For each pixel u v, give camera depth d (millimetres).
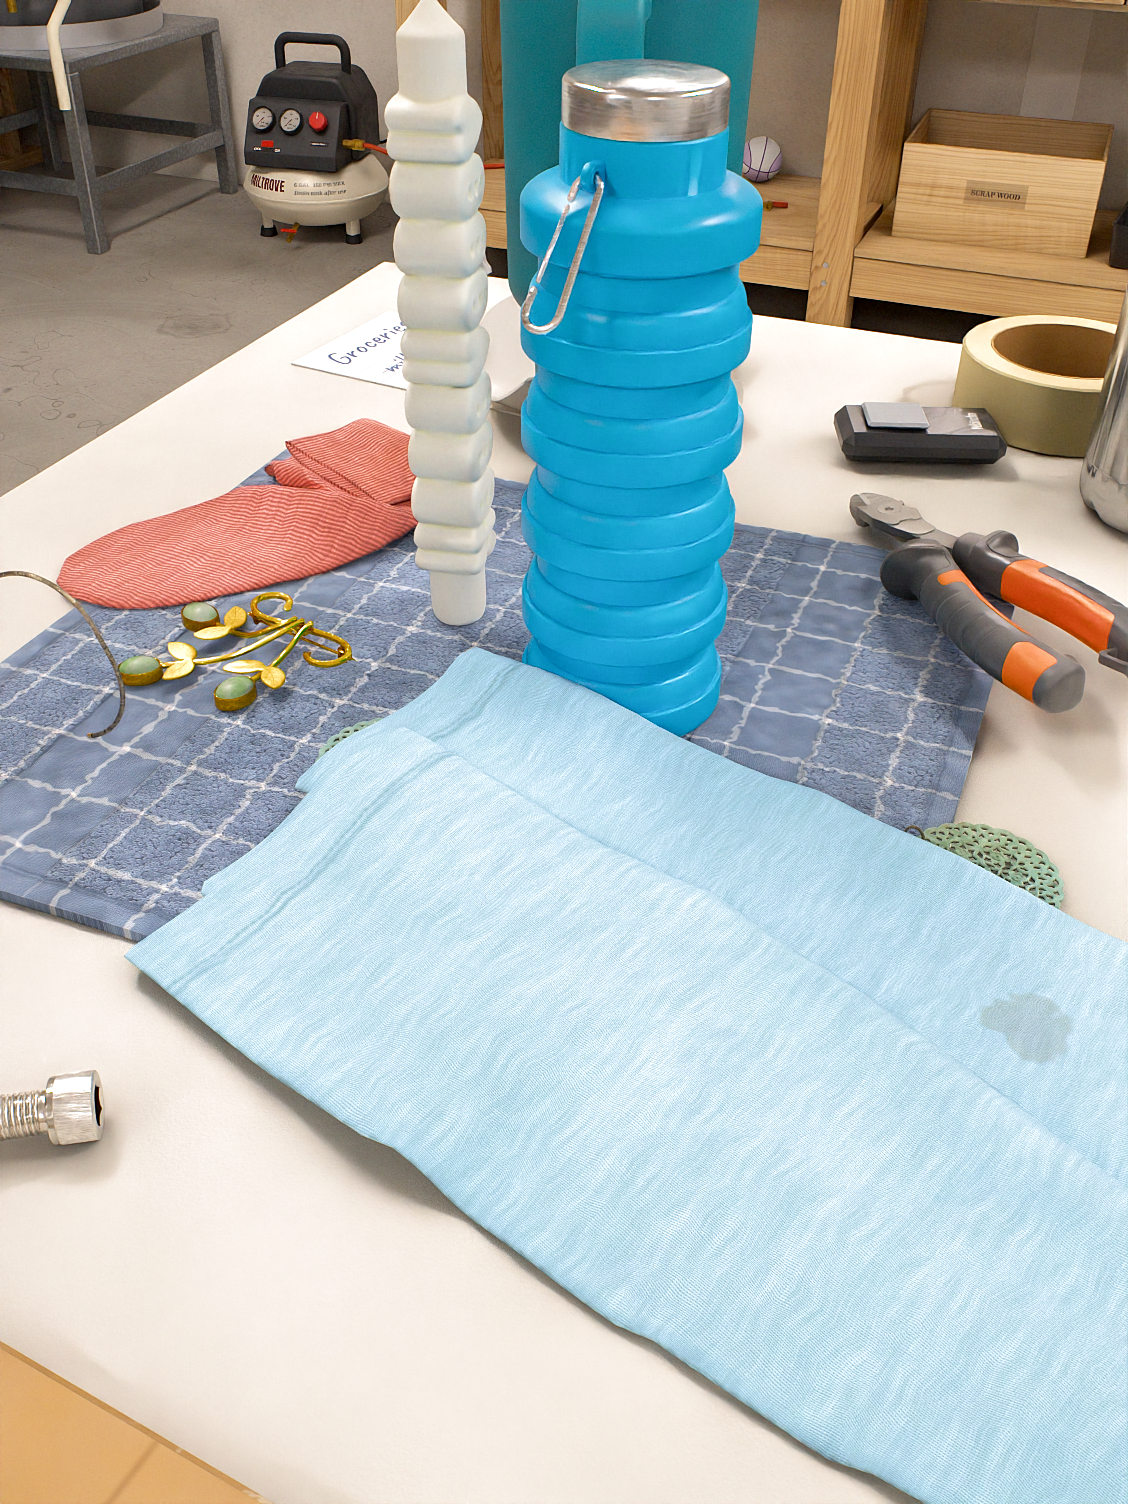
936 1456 301
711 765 478
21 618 588
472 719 501
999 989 406
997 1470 297
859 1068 372
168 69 4172
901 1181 349
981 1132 357
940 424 712
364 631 575
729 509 485
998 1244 337
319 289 3526
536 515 478
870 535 656
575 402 445
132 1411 316
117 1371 324
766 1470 307
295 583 606
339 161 3656
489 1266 347
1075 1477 293
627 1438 312
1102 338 774
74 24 3555
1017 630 526
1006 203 3113
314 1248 350
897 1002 402
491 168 3658
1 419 2868
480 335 513
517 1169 361
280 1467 306
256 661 545
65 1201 360
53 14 3360
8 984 421
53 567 623
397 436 701
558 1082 371
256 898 434
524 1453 310
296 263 3687
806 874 439
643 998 390
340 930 420
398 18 3260
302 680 546
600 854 433
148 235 3865
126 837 469
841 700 537
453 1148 360
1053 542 653
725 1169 350
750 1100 365
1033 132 3336
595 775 483
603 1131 362
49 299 3444
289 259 3713
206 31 3917
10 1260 346
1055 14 3269
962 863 440
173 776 496
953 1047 388
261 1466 307
